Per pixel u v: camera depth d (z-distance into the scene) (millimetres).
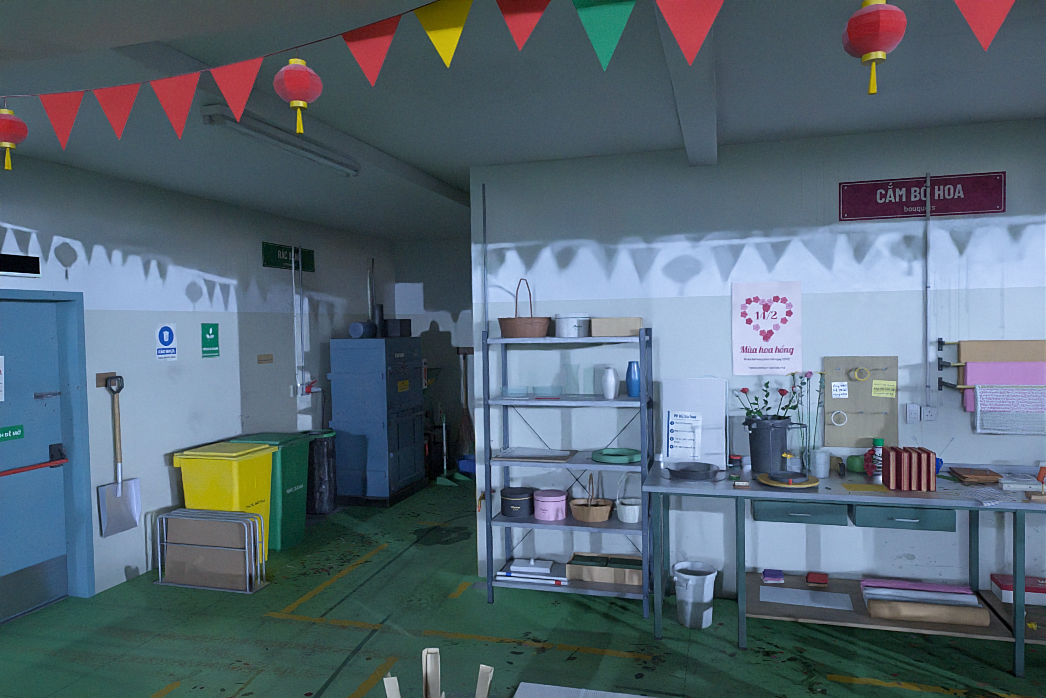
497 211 5004
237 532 4998
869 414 4363
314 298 7640
